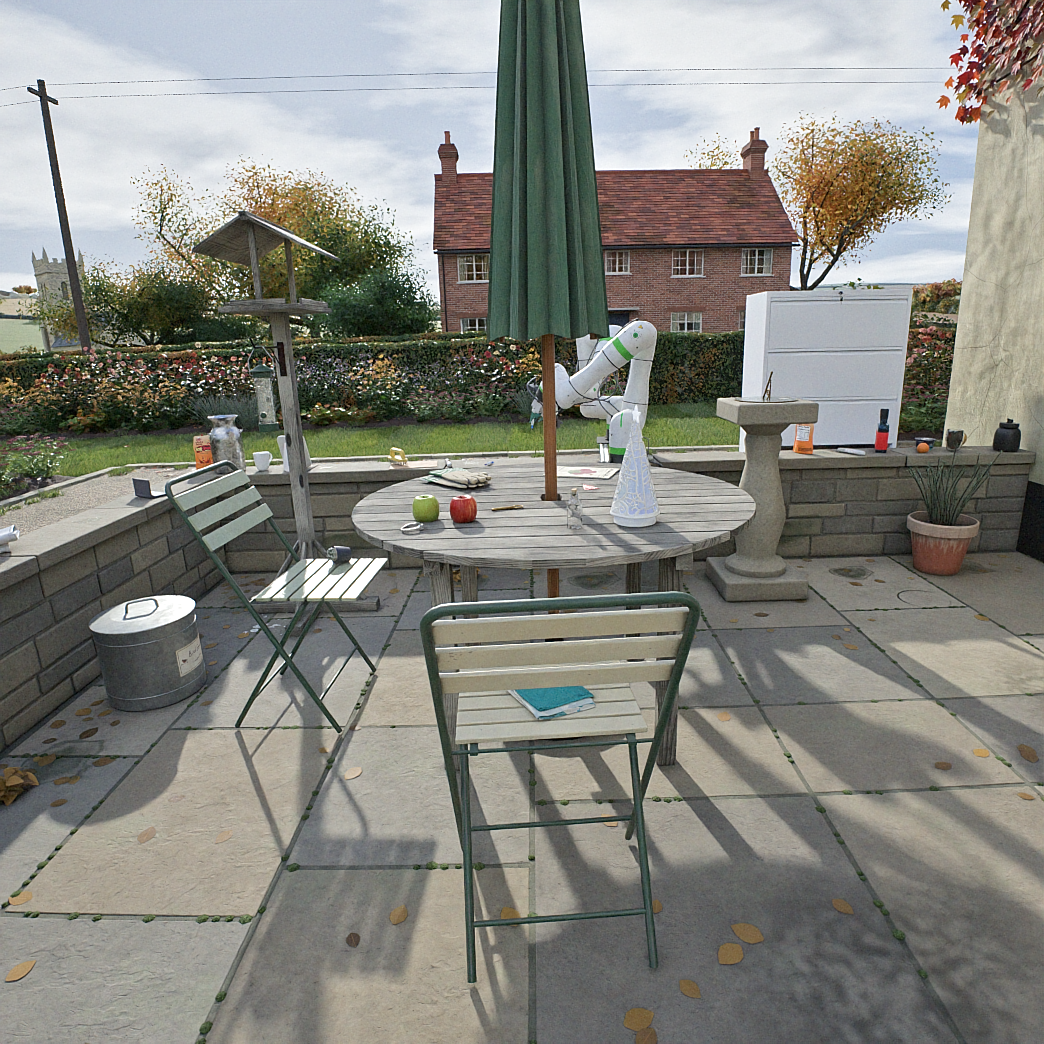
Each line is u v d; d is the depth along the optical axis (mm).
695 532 1612
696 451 6402
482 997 1212
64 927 1373
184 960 1297
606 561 1463
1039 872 1429
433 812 1716
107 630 2162
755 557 3058
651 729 2052
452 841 1612
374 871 1523
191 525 1907
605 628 1003
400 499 2059
